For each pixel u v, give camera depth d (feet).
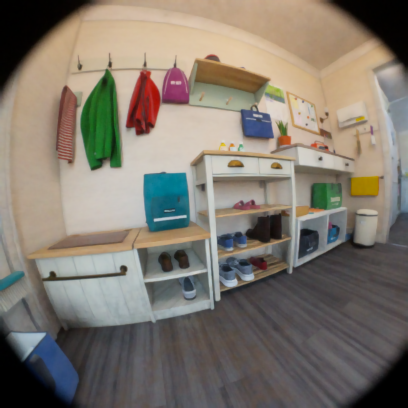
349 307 1.805
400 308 1.325
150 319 2.161
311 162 3.317
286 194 4.350
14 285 0.955
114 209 2.857
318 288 2.546
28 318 1.093
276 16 2.495
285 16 2.443
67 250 1.584
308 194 4.738
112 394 0.894
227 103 3.354
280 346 1.515
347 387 0.751
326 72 4.357
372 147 3.691
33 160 1.583
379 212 3.779
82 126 2.344
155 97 2.817
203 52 3.079
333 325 1.590
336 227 4.349
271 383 1.051
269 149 4.007
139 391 0.990
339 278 2.663
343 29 2.331
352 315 1.628
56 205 2.238
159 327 2.031
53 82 1.698
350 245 4.161
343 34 2.497
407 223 4.892
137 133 2.783
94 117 2.279
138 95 2.628
